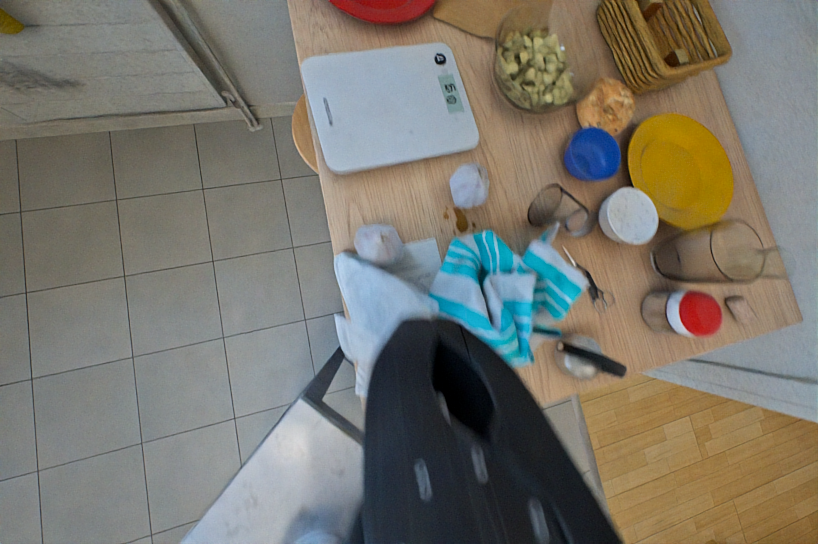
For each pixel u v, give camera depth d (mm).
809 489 1257
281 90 1001
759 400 507
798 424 1297
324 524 355
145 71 758
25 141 957
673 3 438
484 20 405
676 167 427
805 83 399
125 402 899
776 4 410
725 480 1198
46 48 654
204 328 964
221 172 1045
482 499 65
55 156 965
